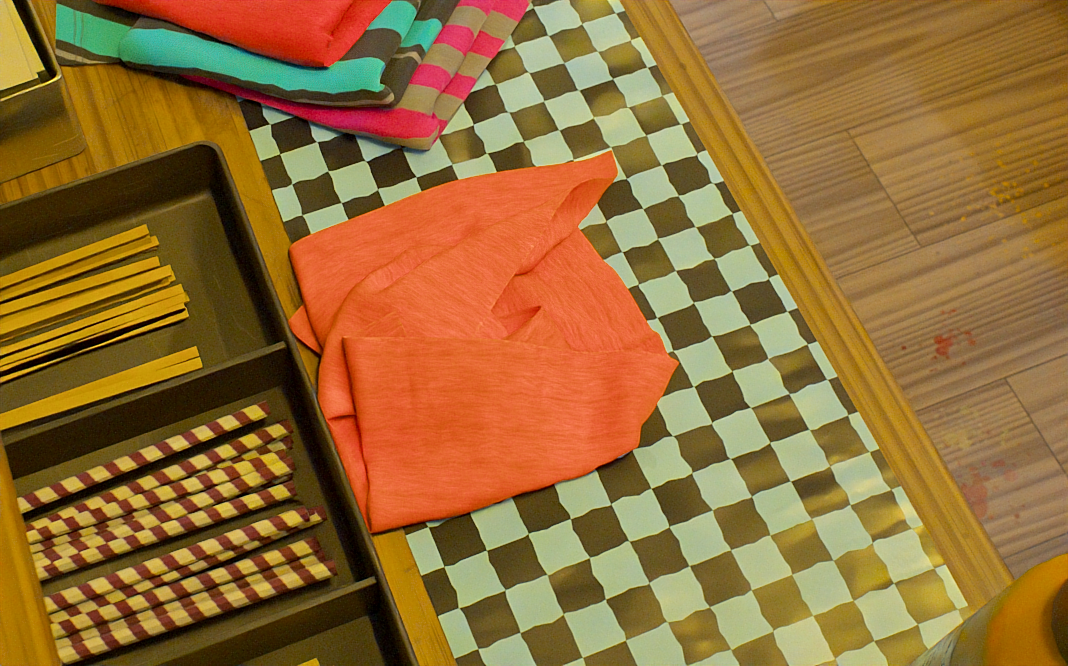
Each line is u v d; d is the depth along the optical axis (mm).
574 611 819
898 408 874
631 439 849
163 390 844
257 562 820
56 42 1019
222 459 853
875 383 882
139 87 1002
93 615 808
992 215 1990
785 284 916
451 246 917
